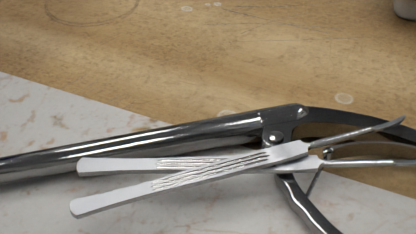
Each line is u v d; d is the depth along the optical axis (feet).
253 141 1.544
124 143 1.492
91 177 1.505
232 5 2.001
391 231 1.367
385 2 1.985
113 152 1.486
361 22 1.915
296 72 1.760
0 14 2.008
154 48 1.858
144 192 1.380
